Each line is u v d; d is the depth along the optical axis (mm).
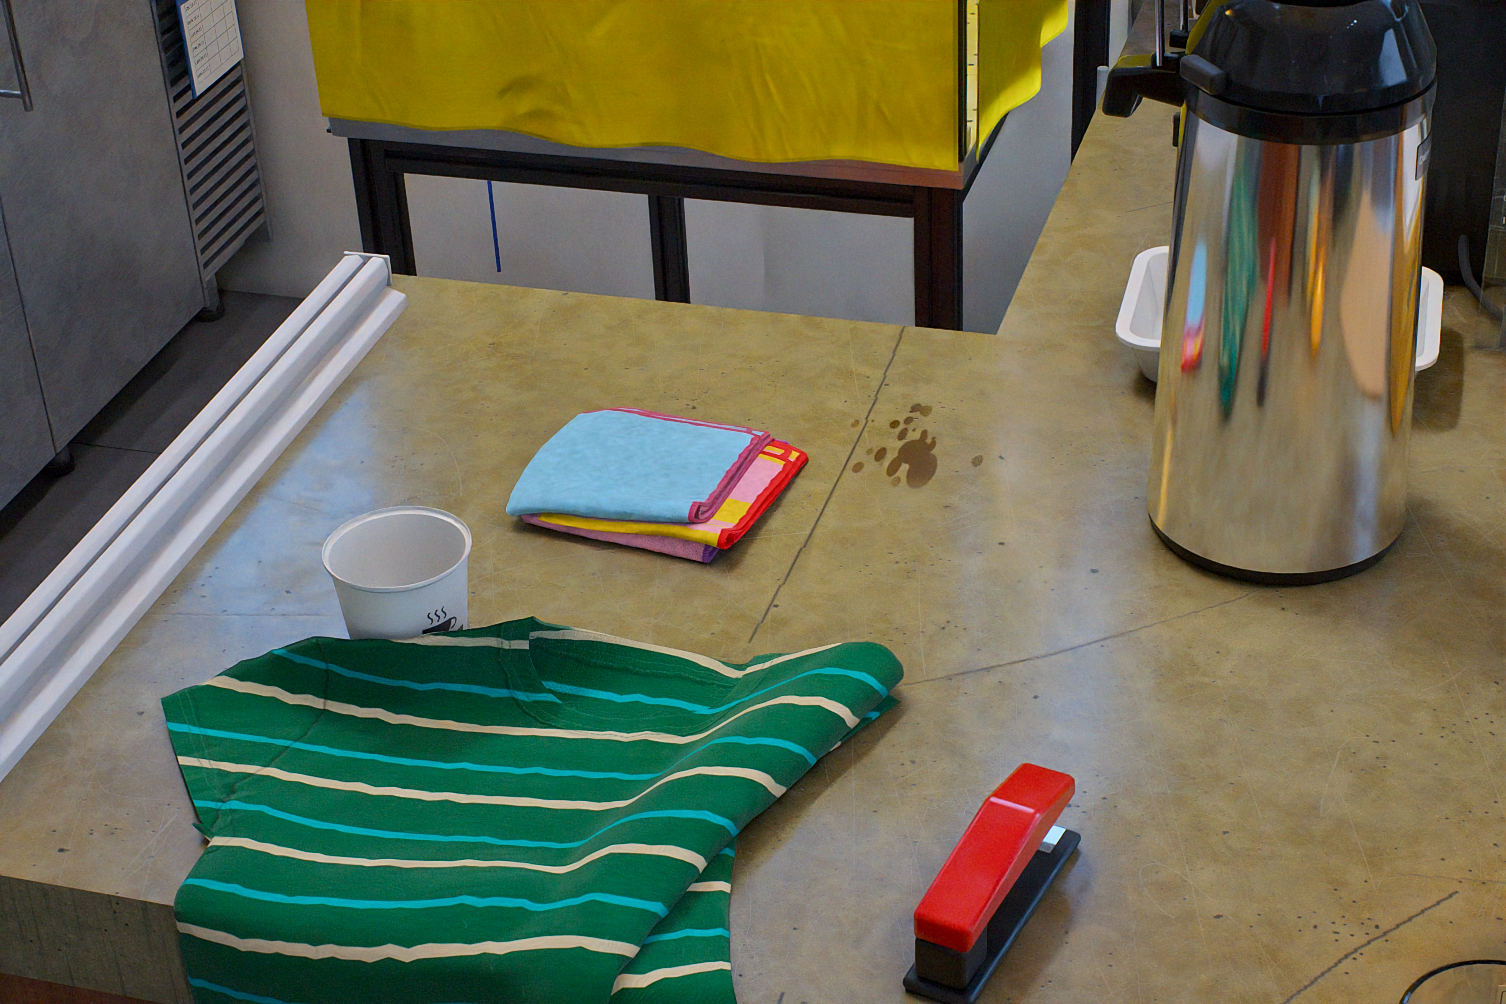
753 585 1472
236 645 1445
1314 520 1420
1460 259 1711
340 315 1717
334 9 2263
